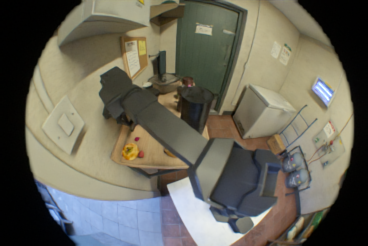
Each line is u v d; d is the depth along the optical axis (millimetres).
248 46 854
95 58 137
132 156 304
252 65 1086
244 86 1406
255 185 79
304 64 533
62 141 59
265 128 1324
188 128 125
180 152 105
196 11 591
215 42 973
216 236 211
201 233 228
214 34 874
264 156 99
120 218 558
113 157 262
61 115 58
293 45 518
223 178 106
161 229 596
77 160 108
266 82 1299
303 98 802
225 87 1548
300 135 838
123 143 346
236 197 78
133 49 331
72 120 90
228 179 102
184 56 1141
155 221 661
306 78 611
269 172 90
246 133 1406
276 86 1336
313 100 571
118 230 411
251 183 84
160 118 120
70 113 83
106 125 254
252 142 1519
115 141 303
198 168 96
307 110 744
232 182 96
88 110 163
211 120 1800
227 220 265
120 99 114
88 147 159
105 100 99
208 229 243
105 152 237
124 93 111
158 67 780
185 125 127
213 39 937
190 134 122
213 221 273
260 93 1036
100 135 219
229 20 662
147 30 424
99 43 121
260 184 74
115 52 222
